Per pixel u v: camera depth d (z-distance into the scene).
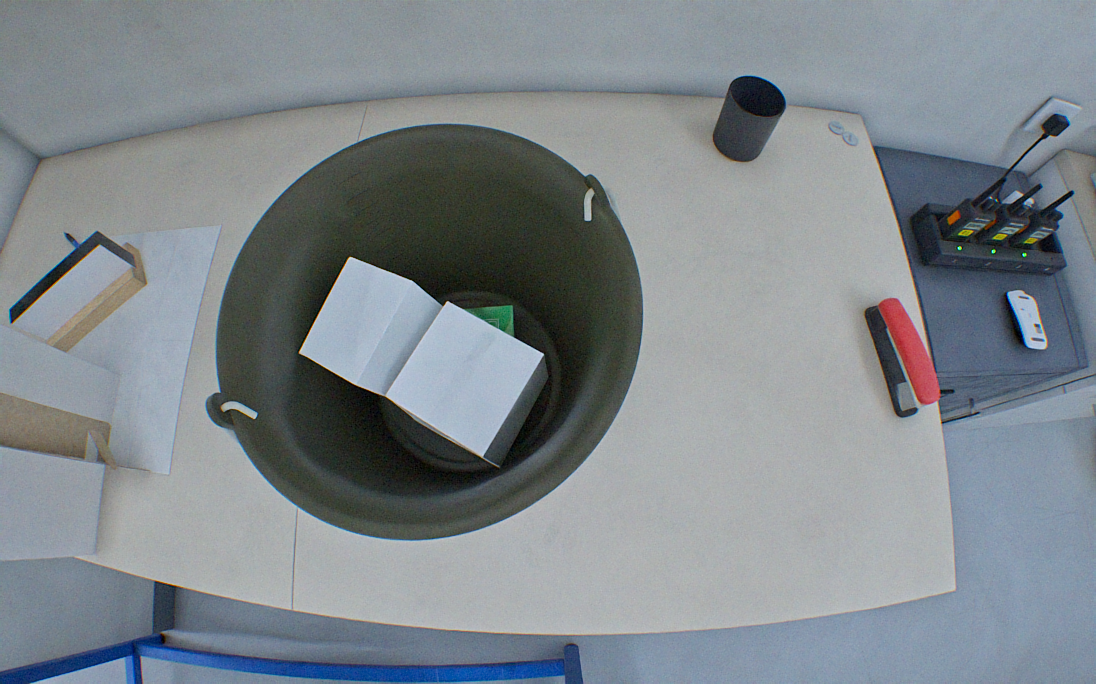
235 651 1.071
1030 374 0.651
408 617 0.477
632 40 0.606
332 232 0.417
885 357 0.550
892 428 0.529
